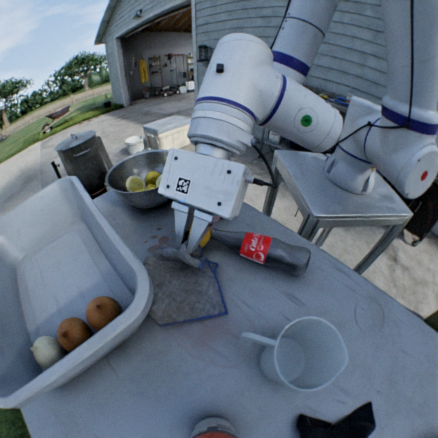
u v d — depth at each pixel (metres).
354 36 0.971
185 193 0.274
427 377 0.119
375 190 0.521
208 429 0.122
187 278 0.330
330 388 0.188
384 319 0.253
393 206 0.459
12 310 0.231
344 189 0.515
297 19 0.221
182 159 0.273
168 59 6.063
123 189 0.515
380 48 0.856
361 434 0.090
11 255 0.335
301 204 0.510
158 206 0.484
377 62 0.985
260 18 1.513
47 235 0.419
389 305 0.271
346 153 0.475
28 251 0.380
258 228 0.452
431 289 0.826
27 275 0.332
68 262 0.371
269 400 0.194
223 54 0.213
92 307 0.251
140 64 5.414
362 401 0.150
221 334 0.281
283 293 0.330
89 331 0.246
